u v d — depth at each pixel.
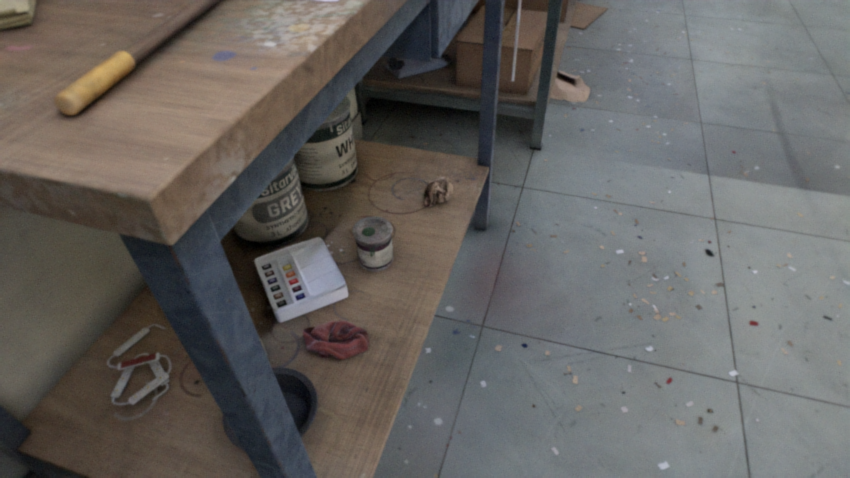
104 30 0.379
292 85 0.327
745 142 1.792
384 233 1.038
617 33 2.508
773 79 2.134
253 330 0.366
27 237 0.822
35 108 0.293
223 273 0.320
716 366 1.142
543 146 1.795
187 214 0.256
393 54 0.678
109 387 0.885
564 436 1.033
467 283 1.339
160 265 0.285
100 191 0.238
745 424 1.041
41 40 0.368
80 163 0.250
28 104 0.297
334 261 1.042
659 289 1.310
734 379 1.117
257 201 1.043
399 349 0.934
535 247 1.431
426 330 0.966
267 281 1.022
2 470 0.850
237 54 0.340
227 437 0.816
